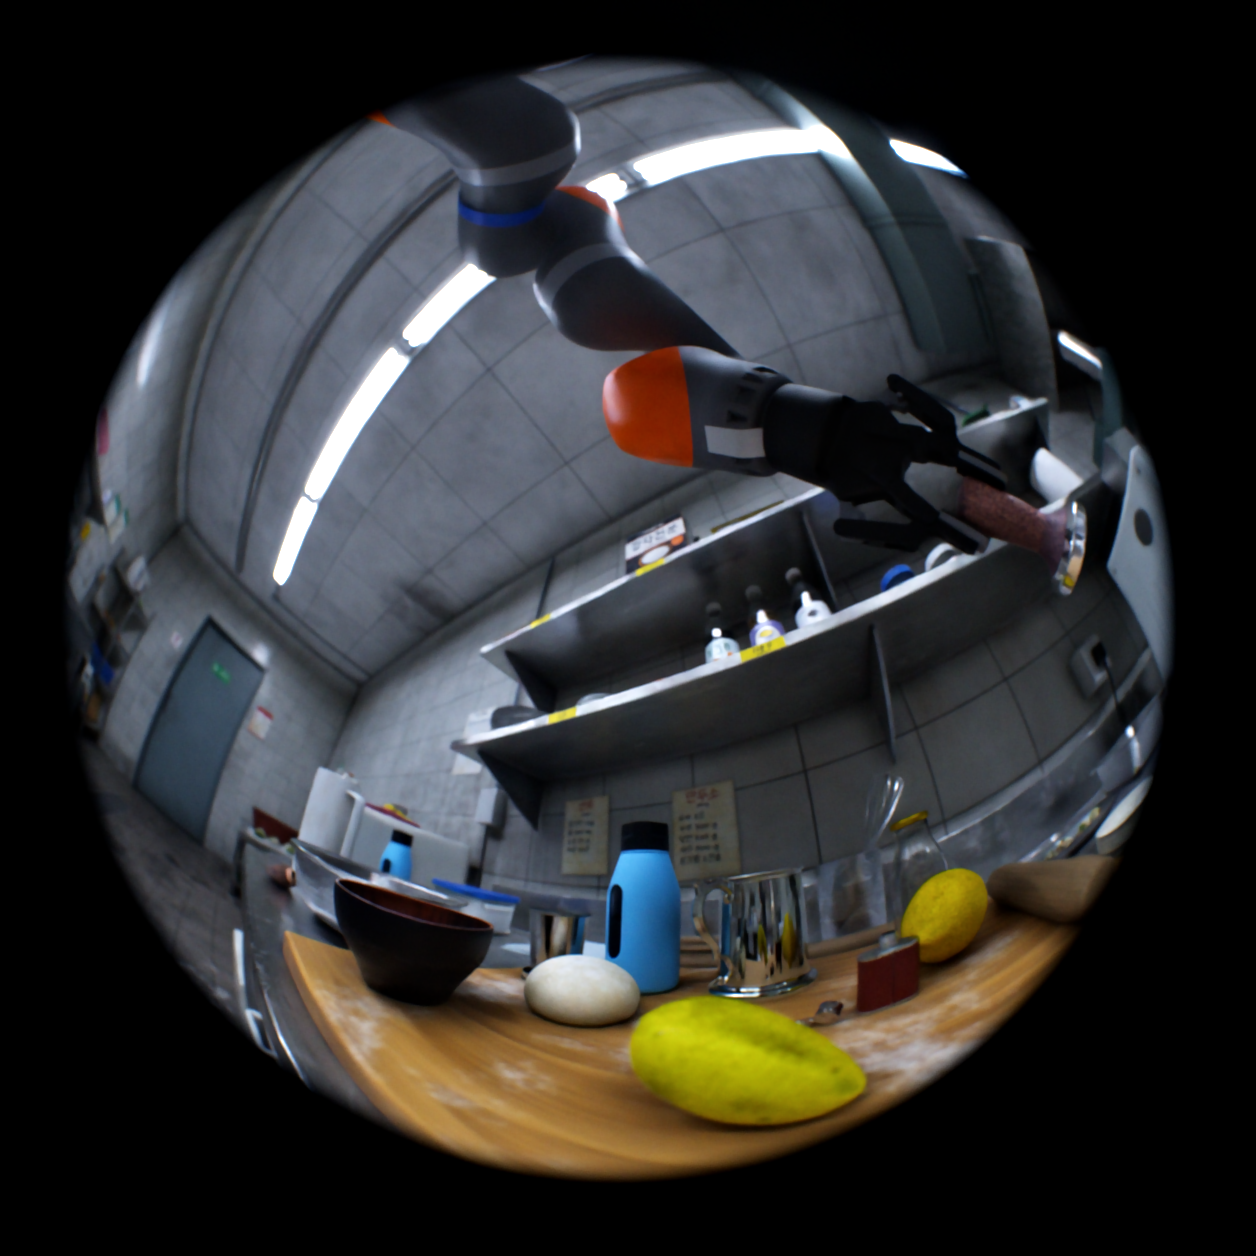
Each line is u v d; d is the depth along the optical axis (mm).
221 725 1656
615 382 288
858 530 182
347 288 746
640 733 686
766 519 689
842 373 1117
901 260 516
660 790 755
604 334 303
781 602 857
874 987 73
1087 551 226
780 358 1133
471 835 978
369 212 455
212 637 1791
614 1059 74
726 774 690
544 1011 124
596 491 1688
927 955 77
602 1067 65
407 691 2150
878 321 869
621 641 989
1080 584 267
